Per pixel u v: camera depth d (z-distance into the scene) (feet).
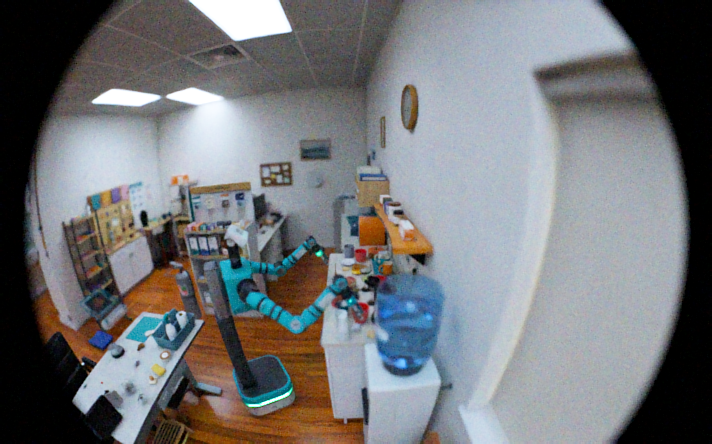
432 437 2.551
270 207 15.668
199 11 3.595
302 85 12.887
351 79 12.162
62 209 5.798
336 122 14.343
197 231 8.194
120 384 2.834
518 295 2.048
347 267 7.145
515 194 1.933
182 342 4.497
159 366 3.581
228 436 4.401
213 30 4.822
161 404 2.999
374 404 3.156
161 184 14.589
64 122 4.947
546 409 1.468
